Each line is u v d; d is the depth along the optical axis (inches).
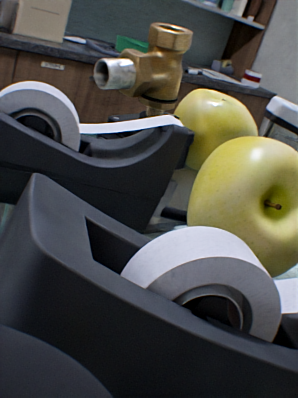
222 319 6.46
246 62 108.85
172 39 13.95
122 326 5.27
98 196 11.09
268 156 10.15
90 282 5.01
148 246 6.54
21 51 64.37
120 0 89.66
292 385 6.26
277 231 10.10
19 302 4.90
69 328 5.08
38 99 10.65
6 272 5.21
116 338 5.28
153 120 11.73
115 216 11.44
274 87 106.07
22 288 4.88
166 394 5.69
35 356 2.25
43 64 67.24
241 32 109.60
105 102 77.17
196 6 101.76
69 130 11.04
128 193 11.22
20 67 65.35
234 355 5.84
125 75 13.65
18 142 10.27
